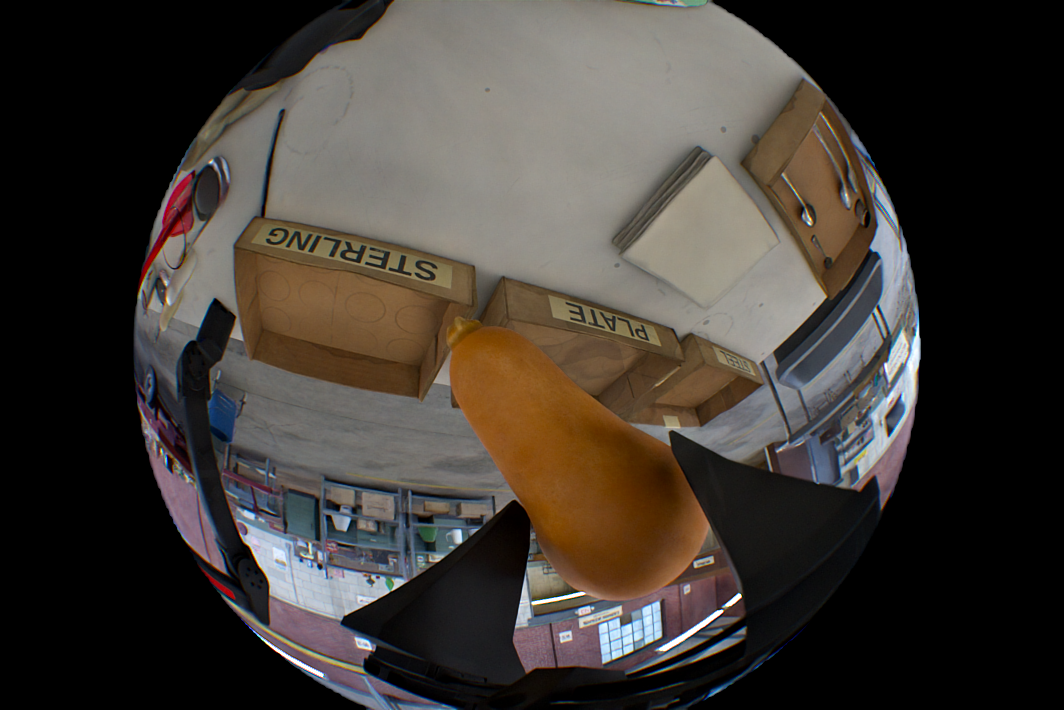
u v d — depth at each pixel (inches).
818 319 20.16
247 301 10.09
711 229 10.68
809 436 44.11
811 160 7.58
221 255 8.87
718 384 23.36
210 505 6.53
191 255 7.36
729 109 7.12
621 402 19.56
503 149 8.91
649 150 9.08
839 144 5.07
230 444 103.96
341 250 9.61
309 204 8.93
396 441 97.54
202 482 6.67
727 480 2.05
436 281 10.96
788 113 5.75
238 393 68.54
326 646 101.24
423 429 91.52
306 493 167.99
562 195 10.50
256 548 127.91
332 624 125.60
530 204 10.69
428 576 3.01
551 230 11.65
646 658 192.40
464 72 6.51
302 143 6.88
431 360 14.87
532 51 6.10
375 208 9.84
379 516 133.99
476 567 3.35
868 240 8.90
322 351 14.52
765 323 17.76
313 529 153.40
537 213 11.01
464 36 5.35
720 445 157.24
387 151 8.24
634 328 14.98
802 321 18.17
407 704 77.38
